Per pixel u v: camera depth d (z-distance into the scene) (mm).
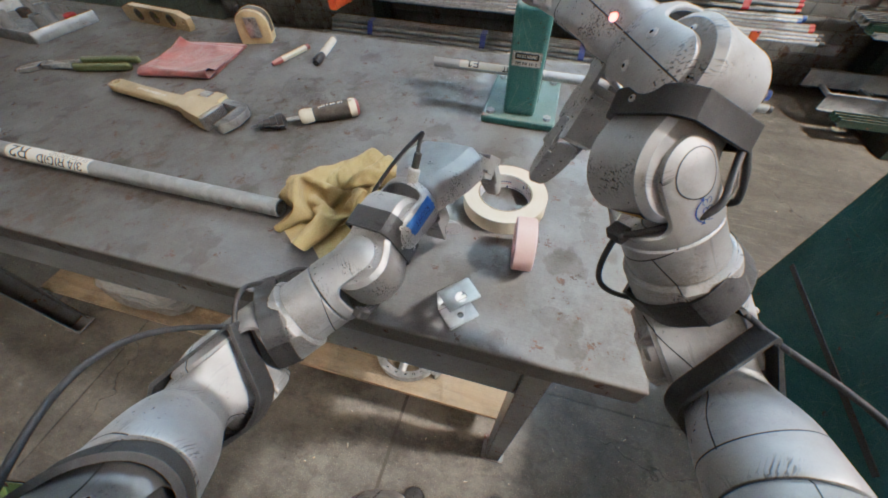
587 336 412
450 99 739
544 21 543
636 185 177
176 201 546
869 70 2245
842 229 815
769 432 168
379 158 607
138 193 556
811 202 1813
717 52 159
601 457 1098
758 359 220
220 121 640
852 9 2184
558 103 733
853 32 2262
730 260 205
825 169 1979
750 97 170
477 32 2553
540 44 569
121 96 738
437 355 559
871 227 749
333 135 657
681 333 233
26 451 1098
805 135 2183
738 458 166
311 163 605
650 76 178
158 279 635
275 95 745
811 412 795
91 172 561
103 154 617
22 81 774
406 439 1125
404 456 1096
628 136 183
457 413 1174
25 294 1204
